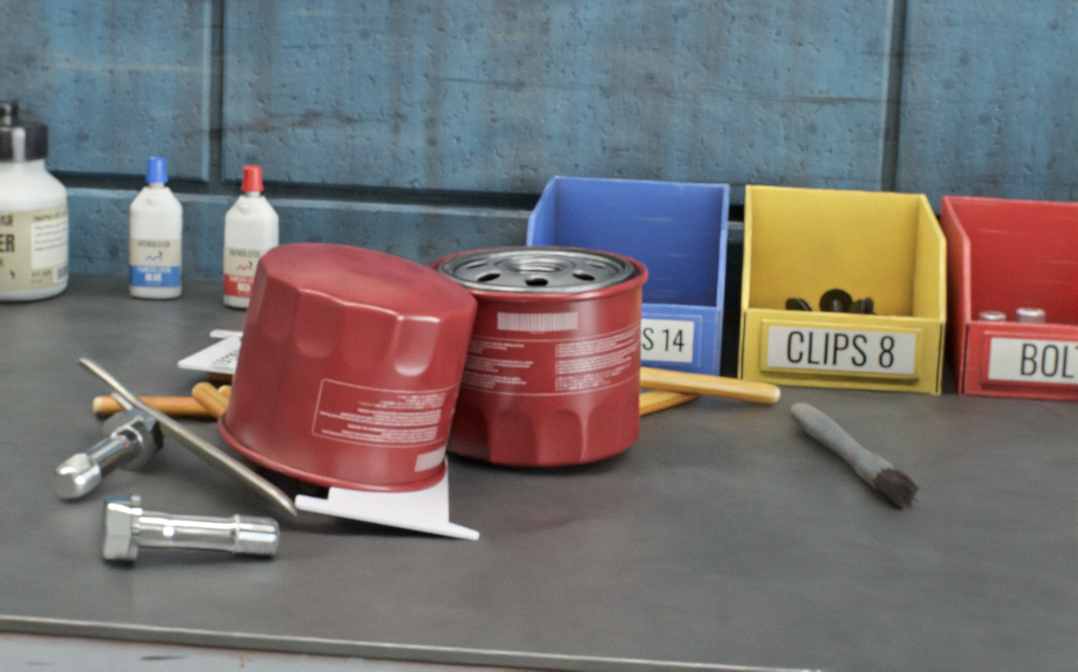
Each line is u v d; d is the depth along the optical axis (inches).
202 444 41.43
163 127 59.27
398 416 40.80
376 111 58.76
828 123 57.88
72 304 56.31
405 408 40.82
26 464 42.89
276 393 40.77
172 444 44.62
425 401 41.05
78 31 58.98
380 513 39.80
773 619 36.25
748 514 41.63
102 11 58.83
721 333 55.91
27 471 42.46
